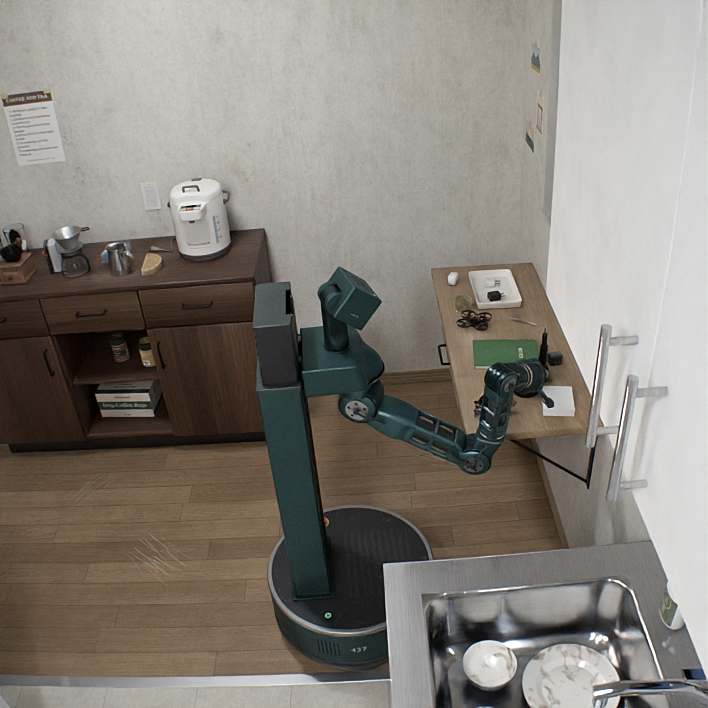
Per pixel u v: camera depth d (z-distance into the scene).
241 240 3.000
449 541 2.732
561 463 2.660
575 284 1.048
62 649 2.375
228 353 2.923
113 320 2.816
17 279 2.803
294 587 2.275
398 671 1.374
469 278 2.818
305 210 3.066
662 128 0.685
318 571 2.186
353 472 3.067
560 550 1.600
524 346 2.432
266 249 3.109
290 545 2.112
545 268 2.726
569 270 1.075
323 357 1.849
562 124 1.043
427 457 3.119
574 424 2.115
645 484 0.795
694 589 0.671
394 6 2.627
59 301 2.758
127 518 2.892
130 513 2.915
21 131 2.804
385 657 2.237
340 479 3.036
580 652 1.567
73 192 2.965
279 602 2.238
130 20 2.601
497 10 2.646
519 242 3.167
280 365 1.785
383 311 3.350
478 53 2.735
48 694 2.227
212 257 2.864
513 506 2.859
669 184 0.682
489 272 2.836
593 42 0.863
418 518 2.836
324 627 2.155
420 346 3.461
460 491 2.944
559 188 1.093
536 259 2.864
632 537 1.898
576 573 1.544
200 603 2.538
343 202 3.054
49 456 3.220
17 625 2.456
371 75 2.768
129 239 3.084
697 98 0.601
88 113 2.786
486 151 2.955
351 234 3.135
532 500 2.879
